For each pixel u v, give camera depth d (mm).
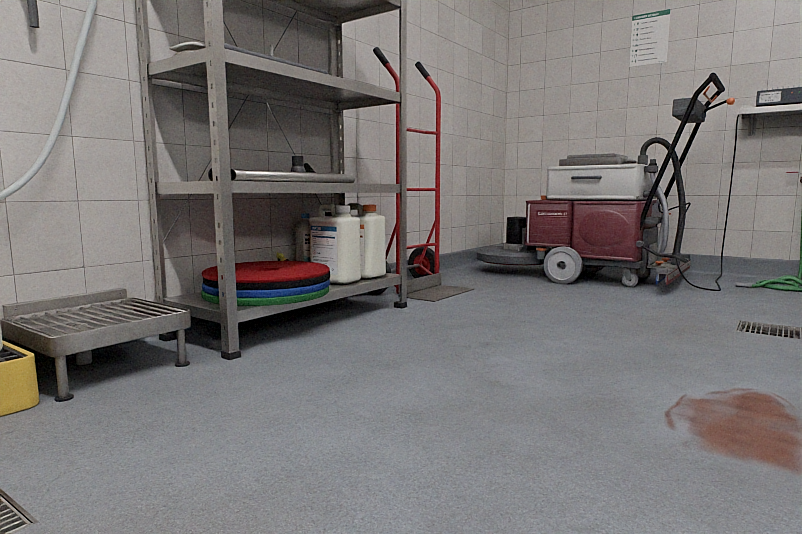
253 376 1425
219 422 1140
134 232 1704
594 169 2714
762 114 2922
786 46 2828
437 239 2746
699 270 3195
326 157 2373
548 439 1059
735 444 1034
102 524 791
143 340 1750
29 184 1457
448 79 3135
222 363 1533
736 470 940
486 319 2055
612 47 3329
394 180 2795
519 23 3657
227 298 1535
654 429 1103
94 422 1142
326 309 2236
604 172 2687
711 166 3095
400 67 2146
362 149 2566
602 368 1483
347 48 2421
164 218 1782
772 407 1211
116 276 1669
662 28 3153
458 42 3188
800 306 2276
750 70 2931
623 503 841
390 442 1048
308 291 1718
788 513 814
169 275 1814
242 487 889
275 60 1652
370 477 919
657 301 2385
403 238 2217
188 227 1856
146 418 1161
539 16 3571
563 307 2266
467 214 3464
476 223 3575
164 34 1726
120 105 1634
